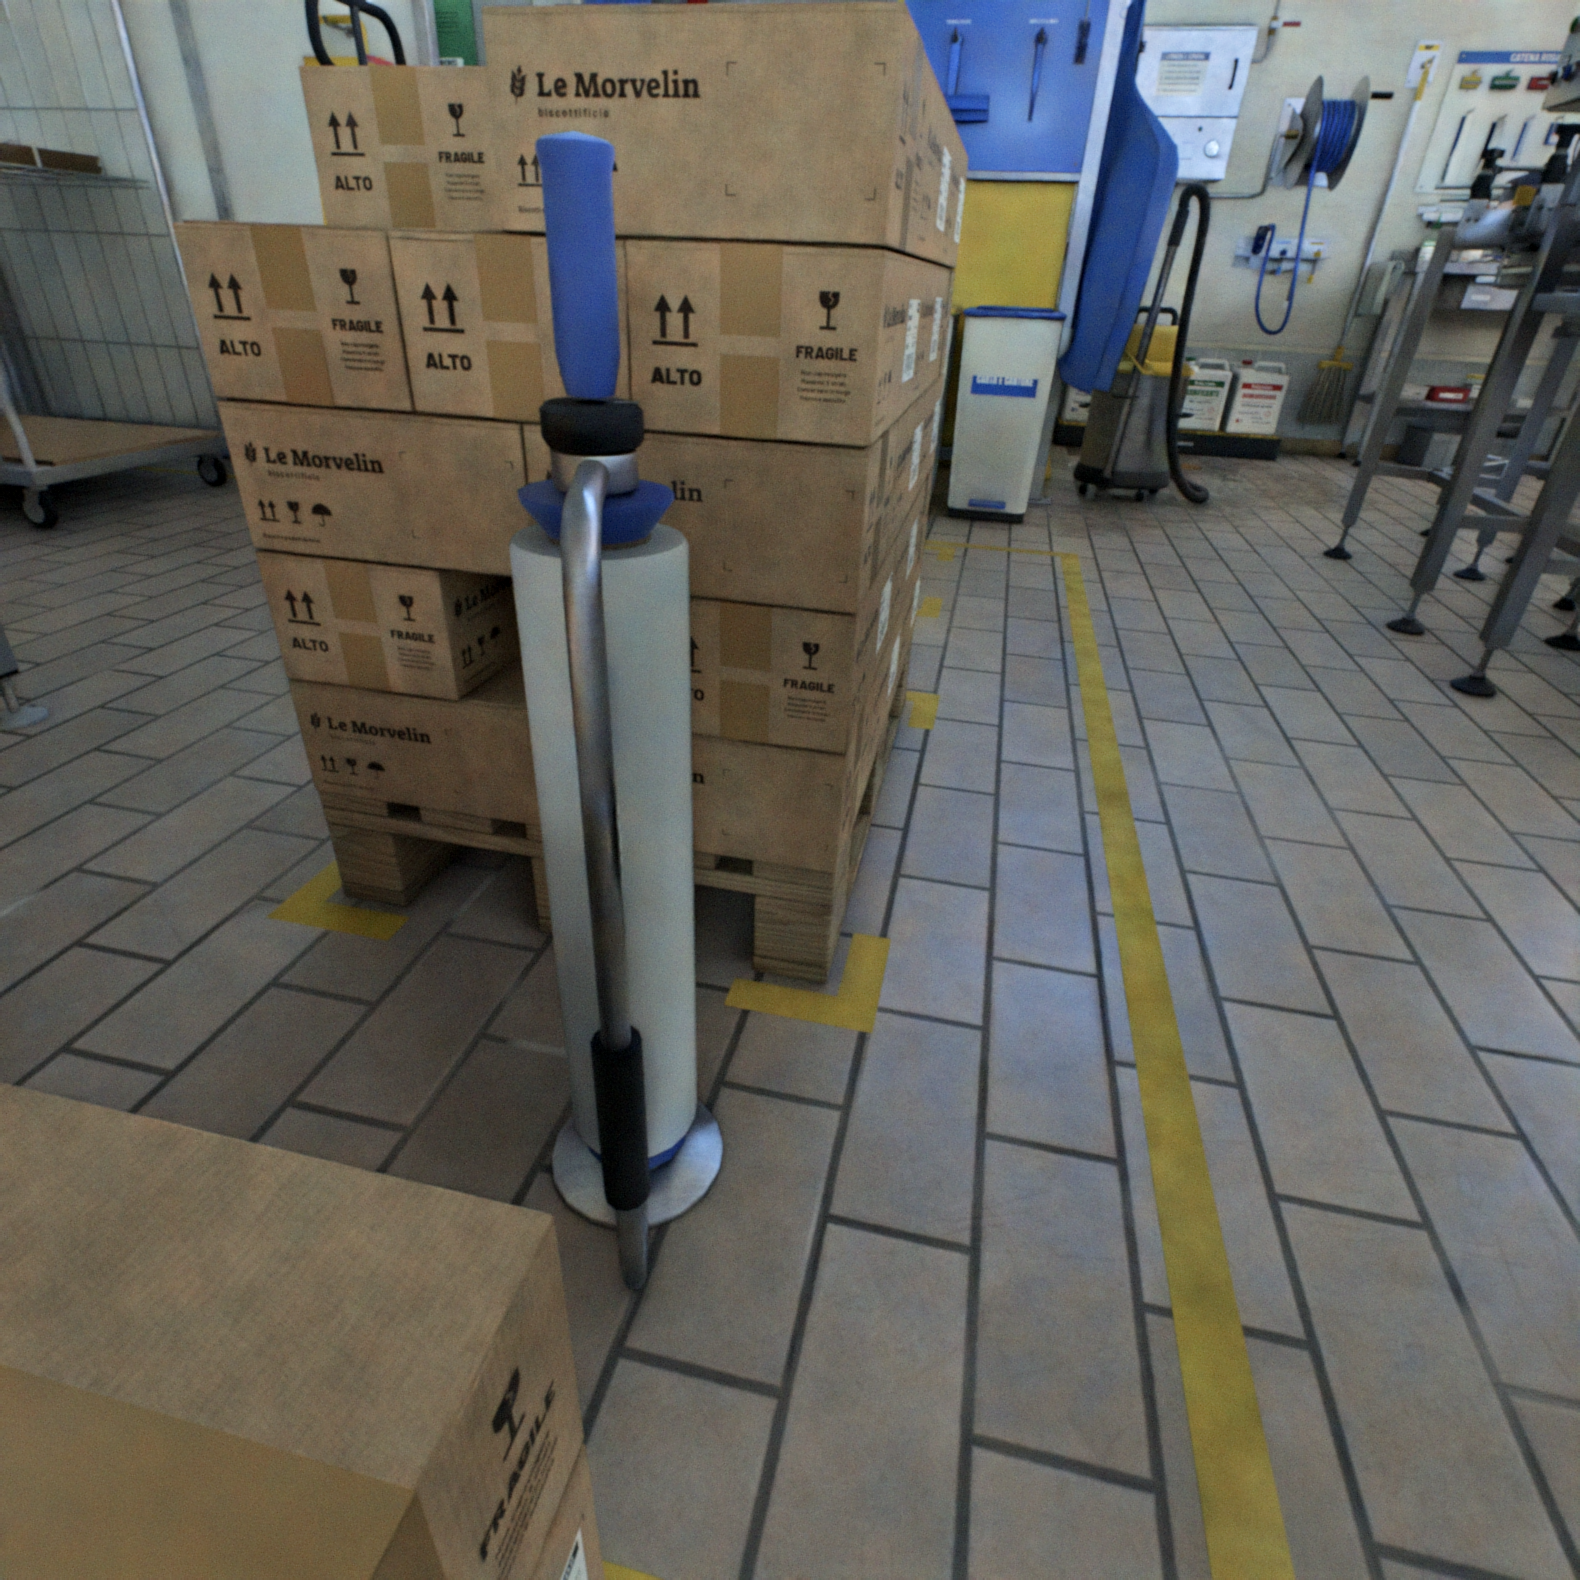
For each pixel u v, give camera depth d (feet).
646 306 2.305
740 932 3.512
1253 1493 1.926
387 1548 0.669
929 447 4.355
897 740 5.046
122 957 3.250
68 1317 0.805
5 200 9.172
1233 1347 2.193
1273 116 13.296
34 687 5.211
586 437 1.558
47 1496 0.688
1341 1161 2.683
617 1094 1.794
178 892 3.593
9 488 9.452
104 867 3.719
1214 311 14.589
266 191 8.564
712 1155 2.588
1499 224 7.182
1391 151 13.191
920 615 6.974
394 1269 0.855
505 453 2.573
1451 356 14.163
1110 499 11.212
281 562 2.916
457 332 2.440
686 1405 2.034
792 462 2.408
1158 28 12.615
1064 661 6.228
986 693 5.682
